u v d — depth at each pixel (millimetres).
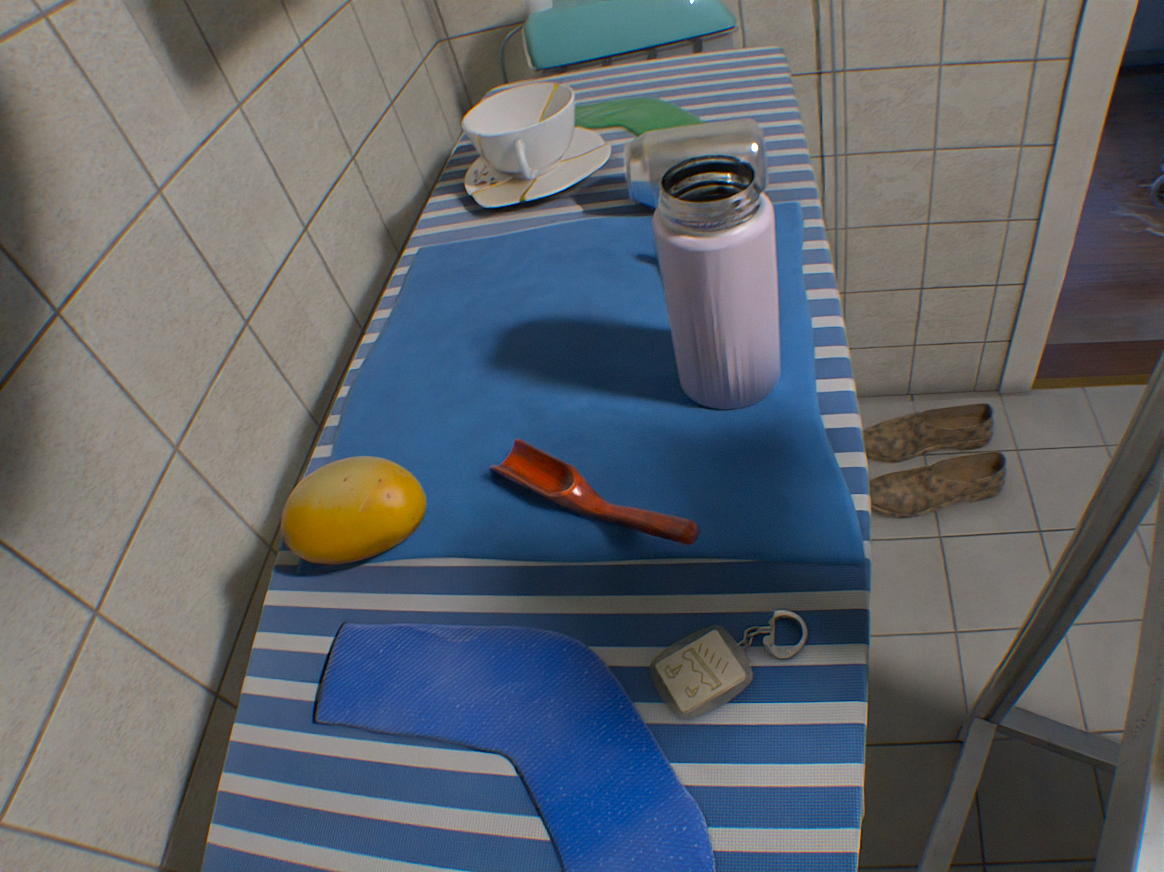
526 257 609
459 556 429
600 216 625
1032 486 1339
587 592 397
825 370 459
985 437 1404
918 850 997
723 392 442
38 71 406
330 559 415
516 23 1018
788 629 358
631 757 330
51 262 424
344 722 373
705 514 411
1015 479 1359
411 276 632
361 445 508
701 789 318
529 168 638
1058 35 912
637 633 375
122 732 462
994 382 1486
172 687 517
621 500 430
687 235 365
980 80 990
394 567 436
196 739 535
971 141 1073
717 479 424
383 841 330
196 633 551
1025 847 956
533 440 475
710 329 405
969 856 971
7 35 385
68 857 402
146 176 506
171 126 529
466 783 342
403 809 339
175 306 544
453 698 368
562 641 378
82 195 447
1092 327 1551
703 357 425
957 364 1461
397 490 406
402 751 359
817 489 404
